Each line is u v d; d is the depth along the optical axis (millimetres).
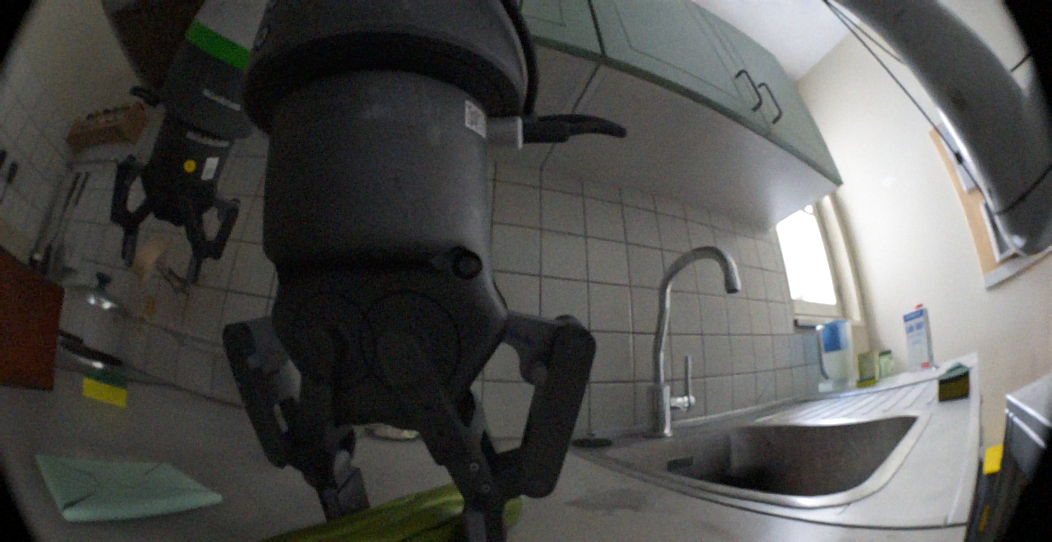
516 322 100
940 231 628
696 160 655
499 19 79
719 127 550
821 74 1215
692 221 814
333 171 68
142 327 388
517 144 101
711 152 623
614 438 556
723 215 863
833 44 1057
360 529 83
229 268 491
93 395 123
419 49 69
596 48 442
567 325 97
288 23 55
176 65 123
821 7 887
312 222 68
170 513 69
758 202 778
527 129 100
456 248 93
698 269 766
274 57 58
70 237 329
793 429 404
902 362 781
